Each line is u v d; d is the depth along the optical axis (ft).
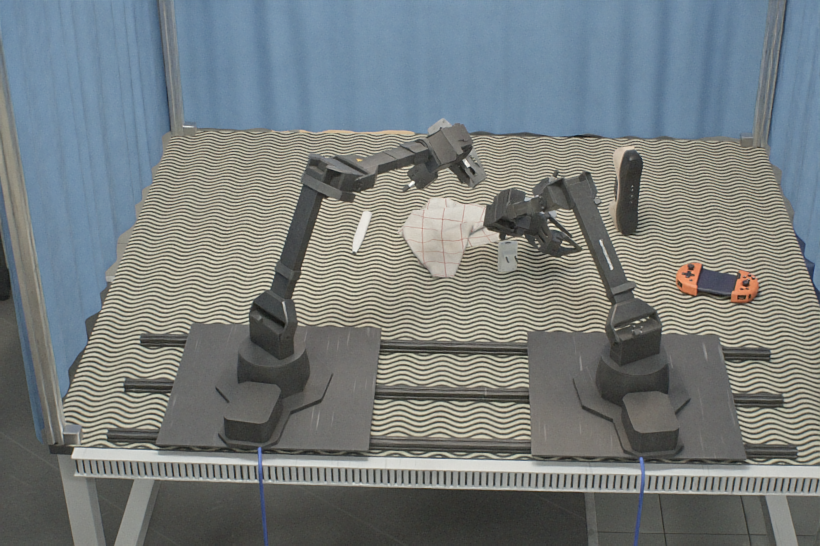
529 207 9.133
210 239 10.419
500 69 11.510
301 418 8.524
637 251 10.279
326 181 8.314
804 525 11.202
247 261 10.165
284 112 11.786
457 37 11.390
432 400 8.805
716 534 11.136
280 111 11.772
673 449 8.225
